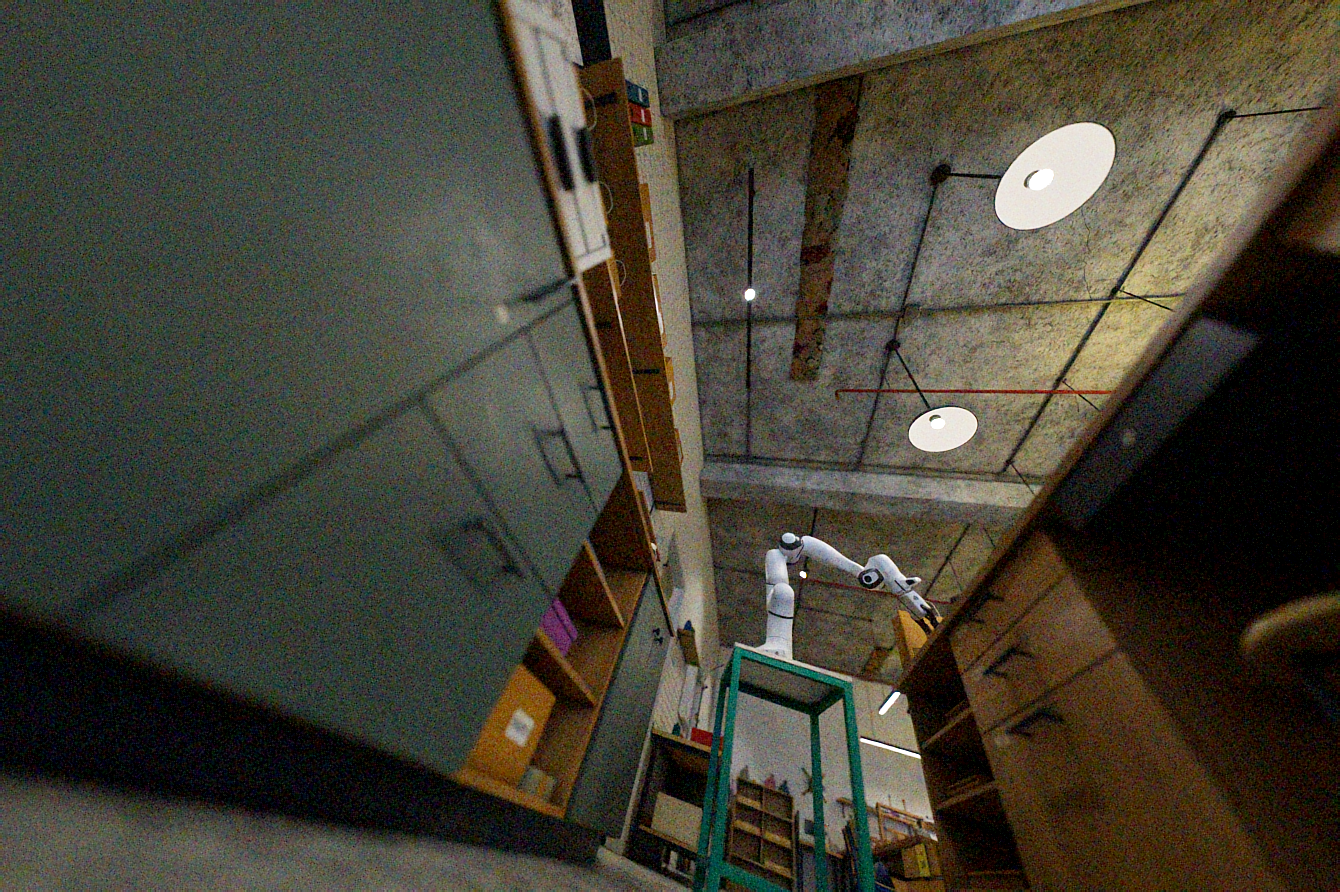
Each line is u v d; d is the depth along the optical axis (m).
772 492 3.937
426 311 0.468
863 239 2.539
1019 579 0.876
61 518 0.233
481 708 0.611
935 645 1.254
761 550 5.190
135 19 0.244
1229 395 0.497
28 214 0.215
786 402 3.545
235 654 0.317
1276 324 0.473
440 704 0.530
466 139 0.507
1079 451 0.705
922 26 1.688
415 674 0.488
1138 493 0.620
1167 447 0.572
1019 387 2.857
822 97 2.143
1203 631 0.622
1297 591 0.647
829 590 5.332
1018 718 0.850
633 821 2.576
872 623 5.555
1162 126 1.864
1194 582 0.685
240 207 0.300
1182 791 0.518
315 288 0.354
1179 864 0.516
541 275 0.688
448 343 0.503
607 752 1.164
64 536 0.234
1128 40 1.731
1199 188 1.959
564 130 0.718
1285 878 0.421
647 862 2.986
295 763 0.419
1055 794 0.733
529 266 0.653
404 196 0.430
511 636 0.674
